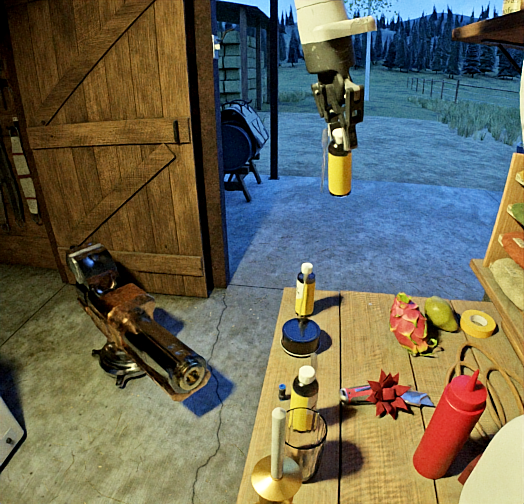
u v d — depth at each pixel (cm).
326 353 67.8
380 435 50.9
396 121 999.0
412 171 499.0
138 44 157.2
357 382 60.9
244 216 348.6
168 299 227.3
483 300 90.1
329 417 54.5
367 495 42.4
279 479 30.5
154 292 230.1
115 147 185.1
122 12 148.5
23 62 167.0
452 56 4306.3
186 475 123.3
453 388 37.8
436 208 366.7
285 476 31.1
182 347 132.1
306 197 395.6
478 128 918.8
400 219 339.5
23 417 141.5
